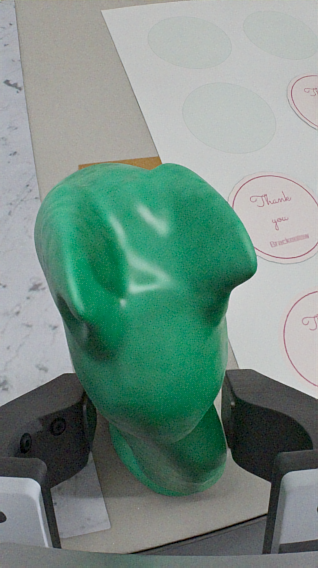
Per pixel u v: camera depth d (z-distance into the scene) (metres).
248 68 0.258
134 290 0.061
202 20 0.271
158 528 0.166
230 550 0.956
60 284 0.051
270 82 0.255
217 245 0.056
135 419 0.069
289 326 0.201
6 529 0.071
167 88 0.245
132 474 0.173
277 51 0.267
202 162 0.228
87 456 0.130
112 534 0.163
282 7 0.287
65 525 0.162
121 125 0.232
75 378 0.140
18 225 0.205
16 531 0.071
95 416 0.145
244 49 0.264
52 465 0.119
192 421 0.074
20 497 0.069
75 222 0.057
